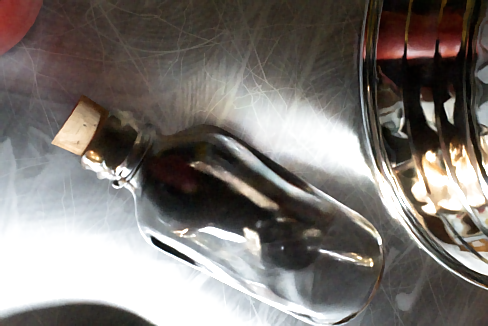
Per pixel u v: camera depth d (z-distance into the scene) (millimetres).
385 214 185
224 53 153
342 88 169
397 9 158
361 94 168
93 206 150
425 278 197
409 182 174
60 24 137
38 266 149
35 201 145
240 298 173
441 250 192
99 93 144
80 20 139
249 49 156
